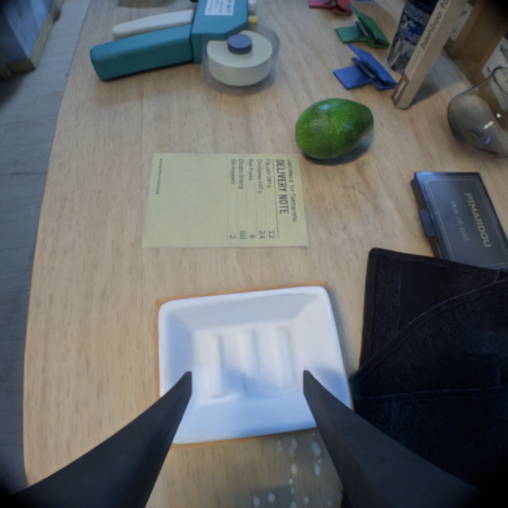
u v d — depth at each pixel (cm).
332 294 25.4
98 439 20.5
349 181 30.0
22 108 150.7
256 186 29.4
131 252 26.3
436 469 6.9
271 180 29.7
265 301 20.2
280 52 37.9
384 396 20.3
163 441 10.2
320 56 37.8
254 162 30.5
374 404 19.7
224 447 20.6
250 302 20.1
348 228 27.9
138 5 42.2
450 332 23.3
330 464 20.3
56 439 20.2
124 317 24.1
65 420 20.8
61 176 29.3
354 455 8.1
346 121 26.0
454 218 26.9
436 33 25.4
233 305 20.1
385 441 8.6
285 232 27.4
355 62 36.8
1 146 140.1
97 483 6.6
